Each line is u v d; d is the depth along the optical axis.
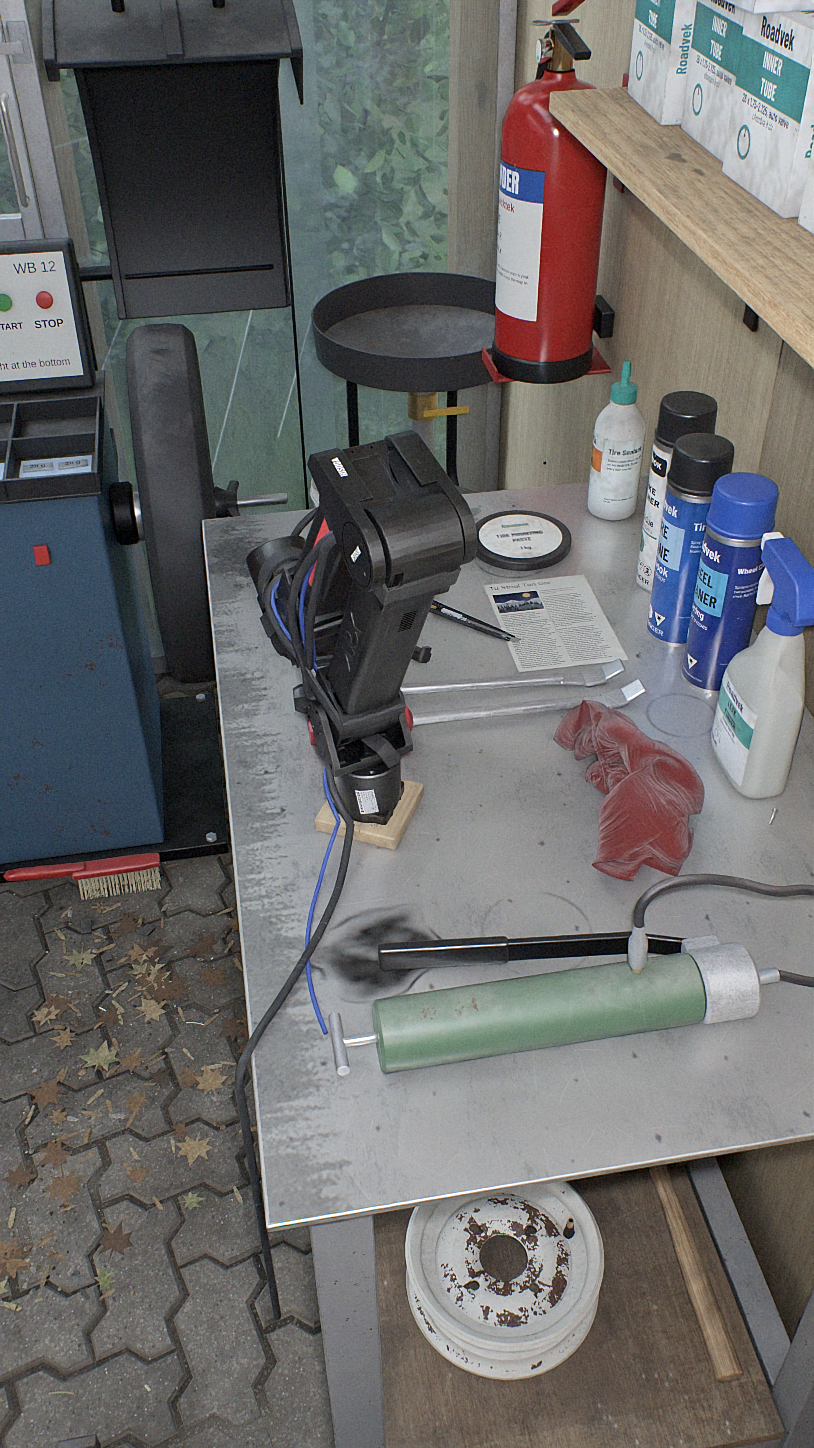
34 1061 2.045
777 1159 1.579
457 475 2.721
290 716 1.311
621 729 1.156
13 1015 2.117
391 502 0.891
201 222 2.121
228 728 1.297
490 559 1.531
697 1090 0.954
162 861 2.389
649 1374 1.463
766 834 1.167
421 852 1.154
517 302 1.749
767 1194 1.628
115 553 2.096
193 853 2.390
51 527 1.920
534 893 1.113
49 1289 1.754
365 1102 0.949
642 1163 0.909
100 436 1.978
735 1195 1.750
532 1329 1.443
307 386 3.633
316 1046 0.989
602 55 1.730
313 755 1.262
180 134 2.006
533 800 1.207
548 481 2.279
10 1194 1.865
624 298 1.756
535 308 1.742
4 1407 1.634
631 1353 1.482
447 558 0.890
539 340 1.770
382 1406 1.171
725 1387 1.452
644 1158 0.911
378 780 1.130
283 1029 1.002
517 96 1.621
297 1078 0.967
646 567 1.467
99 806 2.298
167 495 1.865
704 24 1.068
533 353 1.784
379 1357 1.104
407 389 1.989
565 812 1.193
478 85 2.226
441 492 0.896
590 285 1.747
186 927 2.264
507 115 1.635
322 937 1.076
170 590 1.921
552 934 1.076
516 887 1.119
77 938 2.247
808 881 1.120
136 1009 2.123
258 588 1.193
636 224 1.675
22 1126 1.959
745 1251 1.577
